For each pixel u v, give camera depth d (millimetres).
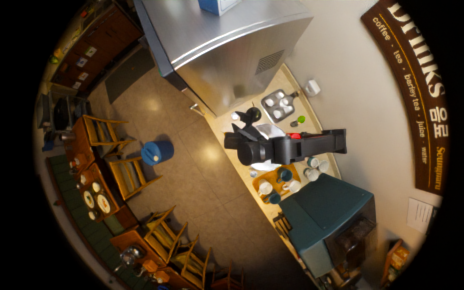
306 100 747
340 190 561
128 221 1443
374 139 403
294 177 820
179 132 1661
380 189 442
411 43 115
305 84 629
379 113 333
